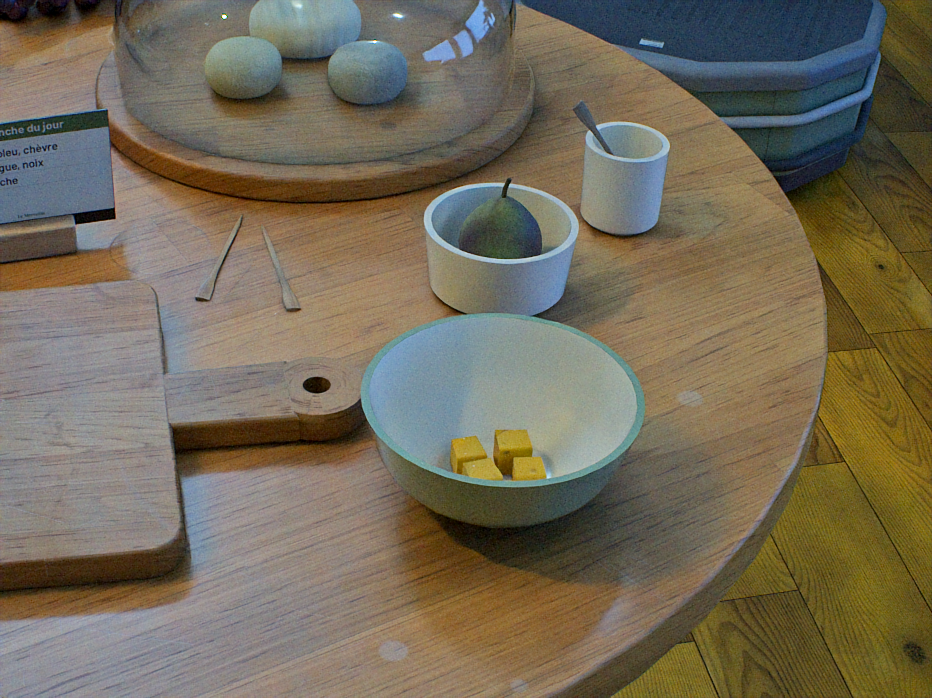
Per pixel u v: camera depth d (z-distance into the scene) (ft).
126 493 2.393
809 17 7.721
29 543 2.292
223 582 2.335
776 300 2.994
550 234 3.007
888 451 6.359
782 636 5.509
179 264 3.001
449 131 3.338
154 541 2.313
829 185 8.075
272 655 2.224
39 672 2.167
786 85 7.275
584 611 2.322
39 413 2.535
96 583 2.317
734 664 5.395
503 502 2.287
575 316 2.920
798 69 7.253
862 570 5.791
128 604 2.287
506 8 4.003
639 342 2.865
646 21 7.540
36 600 2.280
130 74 3.506
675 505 2.517
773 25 7.606
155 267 2.990
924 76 9.233
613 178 3.057
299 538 2.420
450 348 2.583
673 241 3.143
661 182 3.100
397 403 2.530
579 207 3.228
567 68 3.739
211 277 2.957
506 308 2.870
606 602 2.339
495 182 3.292
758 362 2.833
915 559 5.846
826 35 7.558
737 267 3.079
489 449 2.588
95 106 3.502
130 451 2.472
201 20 3.746
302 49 3.549
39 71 3.639
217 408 2.570
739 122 7.353
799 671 5.374
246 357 2.778
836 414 6.541
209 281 2.946
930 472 6.261
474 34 3.731
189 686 2.167
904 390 6.695
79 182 2.973
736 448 2.637
